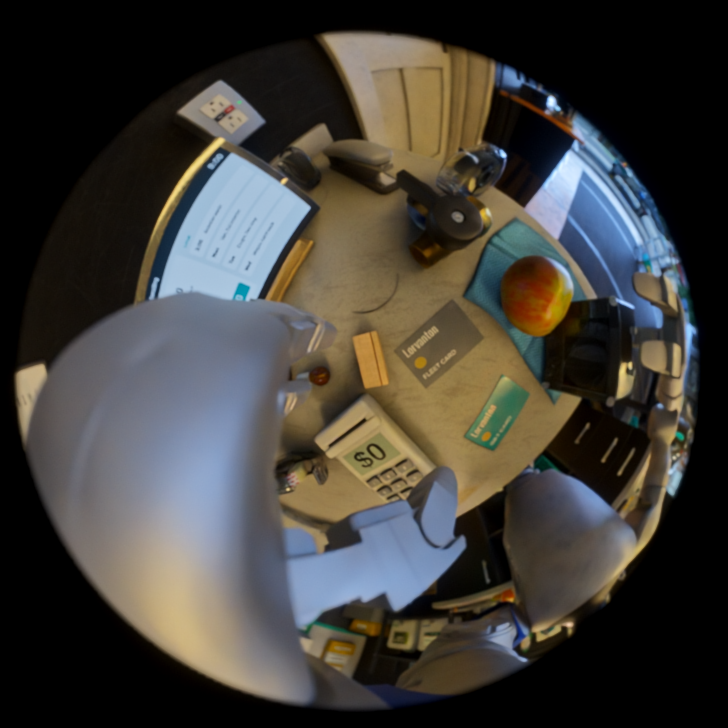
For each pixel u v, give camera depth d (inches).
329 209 6.10
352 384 7.18
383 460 6.04
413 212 4.74
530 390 4.94
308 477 8.98
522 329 3.85
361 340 6.17
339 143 3.31
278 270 6.62
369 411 5.72
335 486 8.50
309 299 7.14
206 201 2.49
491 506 33.75
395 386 6.68
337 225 6.18
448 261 5.25
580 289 2.95
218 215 3.23
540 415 4.83
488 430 5.72
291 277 7.00
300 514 10.30
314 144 4.44
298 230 5.85
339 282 6.64
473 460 6.10
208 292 4.93
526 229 3.52
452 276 5.33
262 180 3.21
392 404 6.82
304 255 6.65
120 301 2.85
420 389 6.41
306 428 8.28
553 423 4.56
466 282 5.21
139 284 2.33
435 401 6.30
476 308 5.28
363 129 4.29
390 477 5.92
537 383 4.78
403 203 5.16
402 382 6.57
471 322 5.40
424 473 5.66
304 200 4.90
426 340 6.03
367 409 5.70
